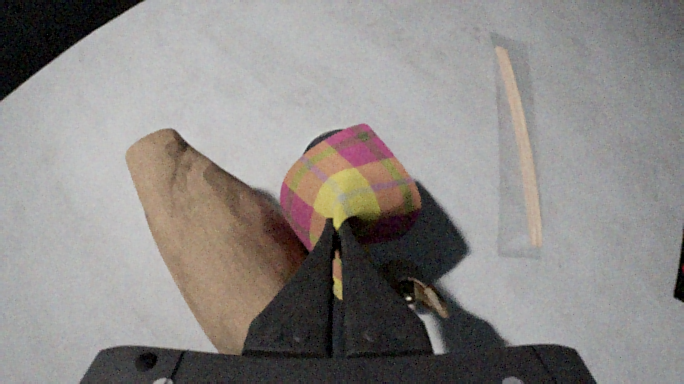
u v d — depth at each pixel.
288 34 0.317
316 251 0.131
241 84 0.302
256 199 0.211
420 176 0.283
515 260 0.266
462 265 0.265
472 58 0.315
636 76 0.324
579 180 0.286
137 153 0.178
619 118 0.306
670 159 0.297
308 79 0.304
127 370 0.060
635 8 0.360
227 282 0.165
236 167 0.282
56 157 0.282
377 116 0.295
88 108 0.296
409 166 0.285
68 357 0.235
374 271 0.115
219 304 0.162
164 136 0.187
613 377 0.238
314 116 0.294
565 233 0.273
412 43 0.317
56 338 0.238
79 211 0.269
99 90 0.301
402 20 0.325
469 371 0.062
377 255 0.266
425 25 0.324
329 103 0.298
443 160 0.287
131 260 0.260
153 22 0.323
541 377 0.058
